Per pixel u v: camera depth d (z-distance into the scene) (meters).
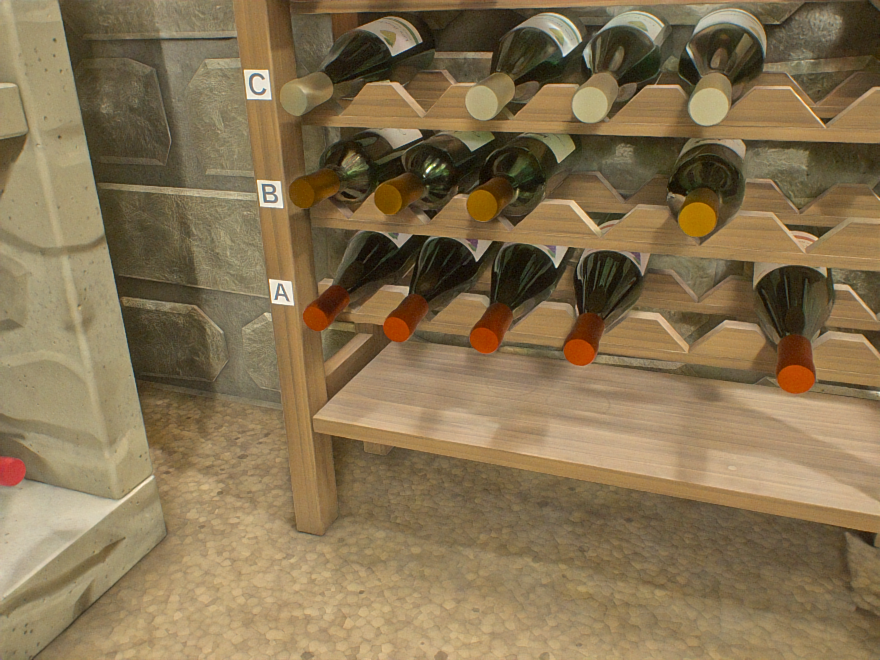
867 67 0.892
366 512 1.105
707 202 0.672
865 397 1.030
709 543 1.023
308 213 0.922
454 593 0.951
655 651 0.859
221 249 1.306
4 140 0.809
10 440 0.996
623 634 0.883
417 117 0.836
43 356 0.913
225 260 1.311
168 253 1.351
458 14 1.041
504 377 1.074
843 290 0.891
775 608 0.913
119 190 1.342
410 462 1.221
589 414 0.974
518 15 1.016
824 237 0.746
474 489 1.150
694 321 1.071
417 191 0.806
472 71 1.047
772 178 0.966
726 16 0.781
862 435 0.911
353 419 0.979
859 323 0.898
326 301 0.870
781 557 0.994
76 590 0.916
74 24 1.244
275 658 0.865
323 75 0.807
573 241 0.826
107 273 0.905
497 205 0.738
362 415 0.988
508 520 1.080
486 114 0.712
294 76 0.861
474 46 1.051
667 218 0.782
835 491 0.812
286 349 0.954
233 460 1.241
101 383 0.916
